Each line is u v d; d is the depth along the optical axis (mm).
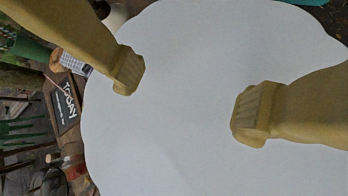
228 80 113
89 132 158
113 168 136
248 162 96
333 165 80
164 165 117
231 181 97
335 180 78
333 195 77
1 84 352
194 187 105
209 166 105
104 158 142
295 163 86
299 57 98
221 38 123
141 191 120
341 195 76
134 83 103
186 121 119
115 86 98
